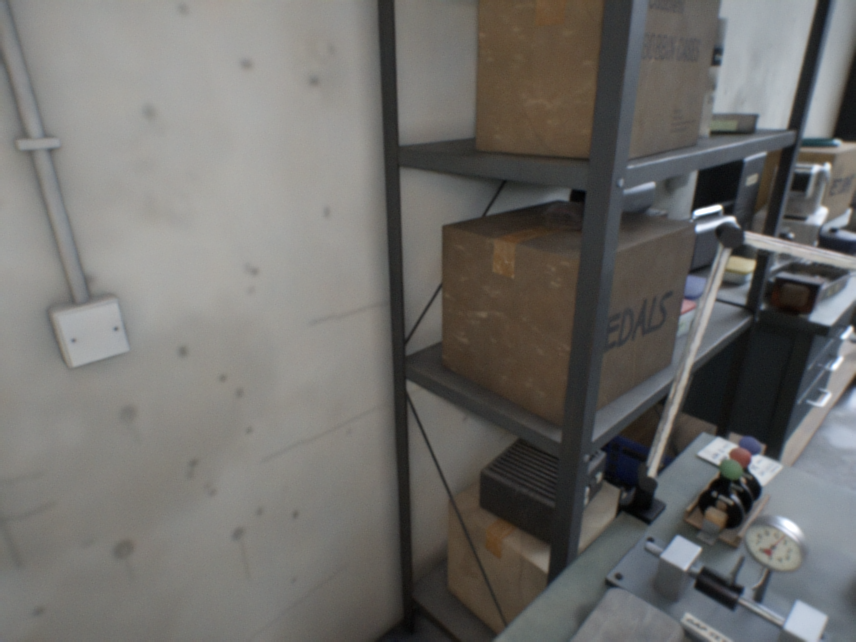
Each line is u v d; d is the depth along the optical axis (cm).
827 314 143.4
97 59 69.0
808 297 141.6
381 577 141.0
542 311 90.7
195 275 85.4
